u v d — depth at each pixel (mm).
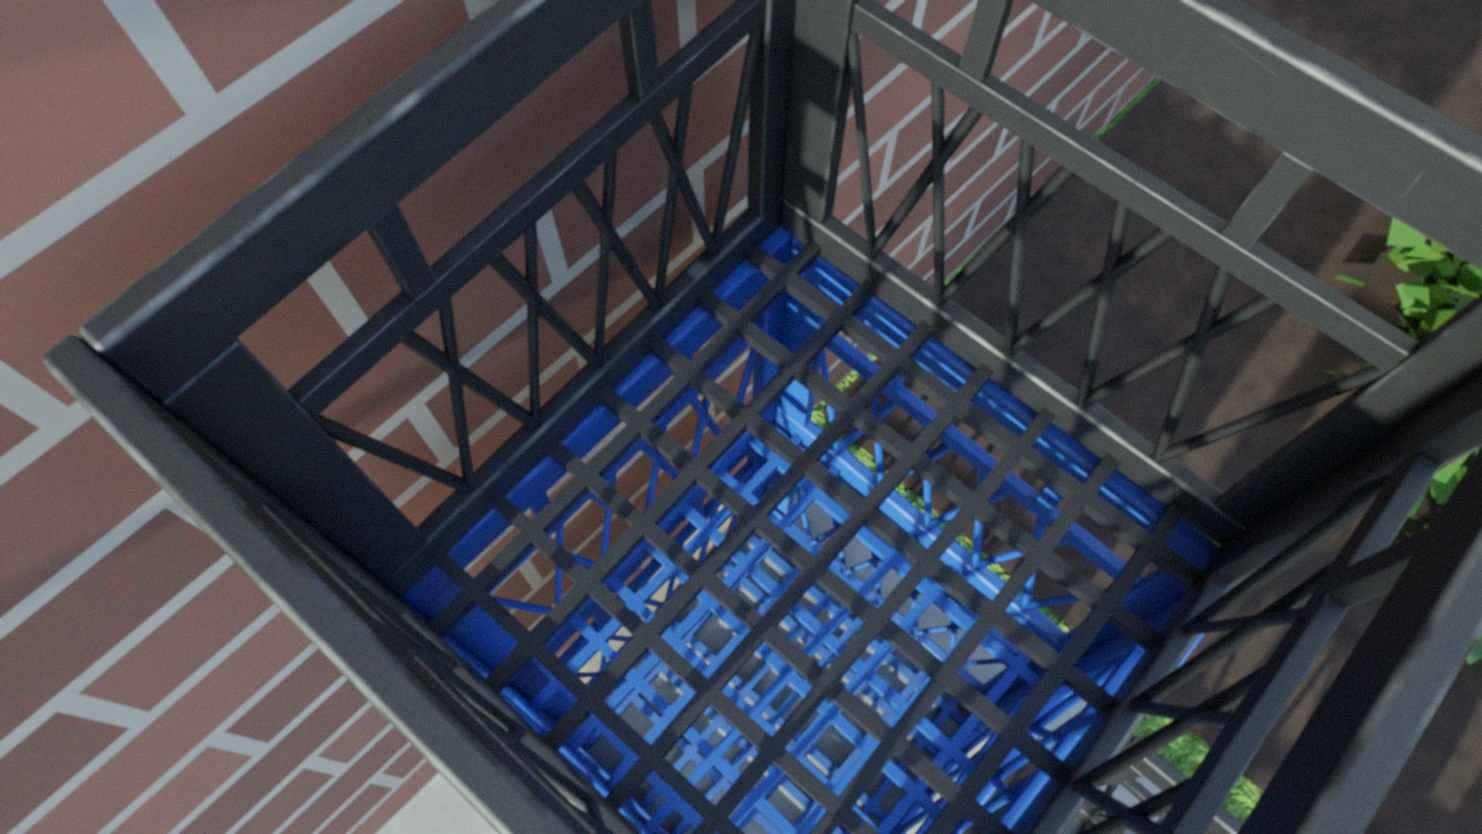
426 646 466
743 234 590
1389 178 324
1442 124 307
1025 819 487
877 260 581
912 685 1053
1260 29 322
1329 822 229
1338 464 435
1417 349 367
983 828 478
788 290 603
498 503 544
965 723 768
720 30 434
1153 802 349
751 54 471
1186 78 349
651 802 1010
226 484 265
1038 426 560
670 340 595
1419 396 379
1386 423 399
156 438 268
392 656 246
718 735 1046
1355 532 356
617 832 462
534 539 535
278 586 252
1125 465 550
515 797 233
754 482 845
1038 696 502
